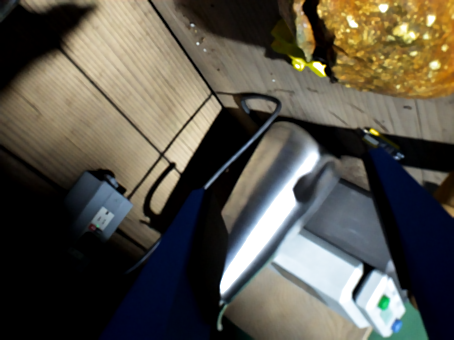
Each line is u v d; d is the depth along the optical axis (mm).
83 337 954
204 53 826
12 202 723
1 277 777
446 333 69
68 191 790
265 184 757
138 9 777
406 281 101
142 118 854
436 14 330
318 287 807
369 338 1063
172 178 957
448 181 534
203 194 134
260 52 692
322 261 814
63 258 751
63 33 699
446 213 94
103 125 799
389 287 782
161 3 768
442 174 646
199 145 983
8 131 684
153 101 860
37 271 760
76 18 706
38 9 661
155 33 816
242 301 1151
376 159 122
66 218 759
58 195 778
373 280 769
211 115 980
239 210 757
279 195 748
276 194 749
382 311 799
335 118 714
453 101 503
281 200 747
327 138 793
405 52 350
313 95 697
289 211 747
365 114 646
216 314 111
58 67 709
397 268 101
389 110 599
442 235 89
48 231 758
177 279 101
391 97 572
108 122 804
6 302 753
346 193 862
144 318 93
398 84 382
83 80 746
